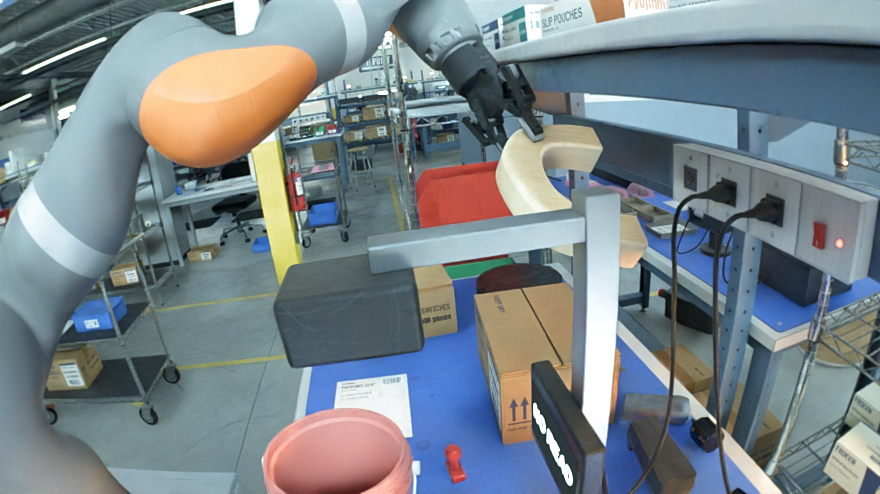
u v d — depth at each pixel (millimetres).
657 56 323
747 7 192
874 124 146
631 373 923
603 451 356
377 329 330
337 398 960
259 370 2725
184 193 4674
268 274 4277
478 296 1007
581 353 400
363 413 597
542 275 1351
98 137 394
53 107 10075
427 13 629
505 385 743
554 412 423
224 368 2765
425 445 806
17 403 354
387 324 330
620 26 330
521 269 1409
